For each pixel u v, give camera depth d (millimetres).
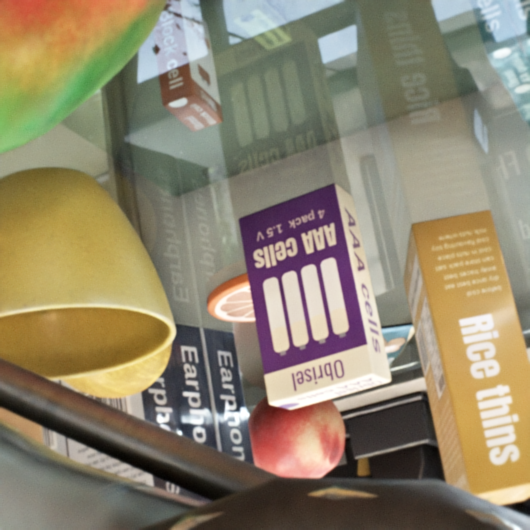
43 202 383
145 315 433
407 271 587
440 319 512
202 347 634
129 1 216
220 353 645
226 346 652
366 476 994
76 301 357
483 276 518
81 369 445
